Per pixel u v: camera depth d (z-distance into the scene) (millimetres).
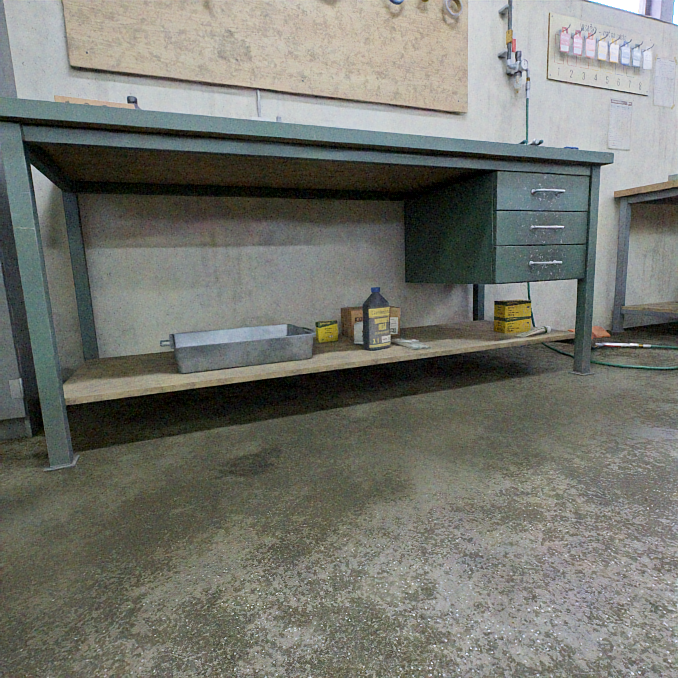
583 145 2605
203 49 1734
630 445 1099
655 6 2917
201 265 1869
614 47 2534
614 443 1115
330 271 2097
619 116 2683
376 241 2169
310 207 2017
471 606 602
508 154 1464
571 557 693
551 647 533
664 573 650
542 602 604
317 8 1881
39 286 1034
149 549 757
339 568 689
